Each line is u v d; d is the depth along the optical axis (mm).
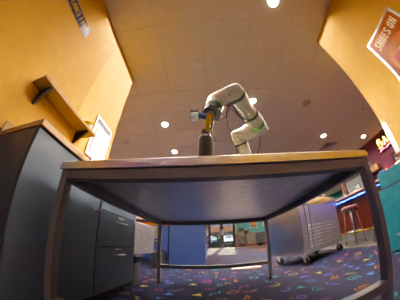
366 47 1041
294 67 2344
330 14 1376
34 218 459
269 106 3203
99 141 1684
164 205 1070
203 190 777
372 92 1132
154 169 547
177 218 1620
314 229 2021
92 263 767
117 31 1804
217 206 1111
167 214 1401
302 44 1955
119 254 1091
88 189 685
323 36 1673
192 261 2730
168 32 1917
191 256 2776
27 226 416
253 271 2020
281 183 729
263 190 813
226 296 1103
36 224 463
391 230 972
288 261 2355
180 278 1811
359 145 4485
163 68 2444
